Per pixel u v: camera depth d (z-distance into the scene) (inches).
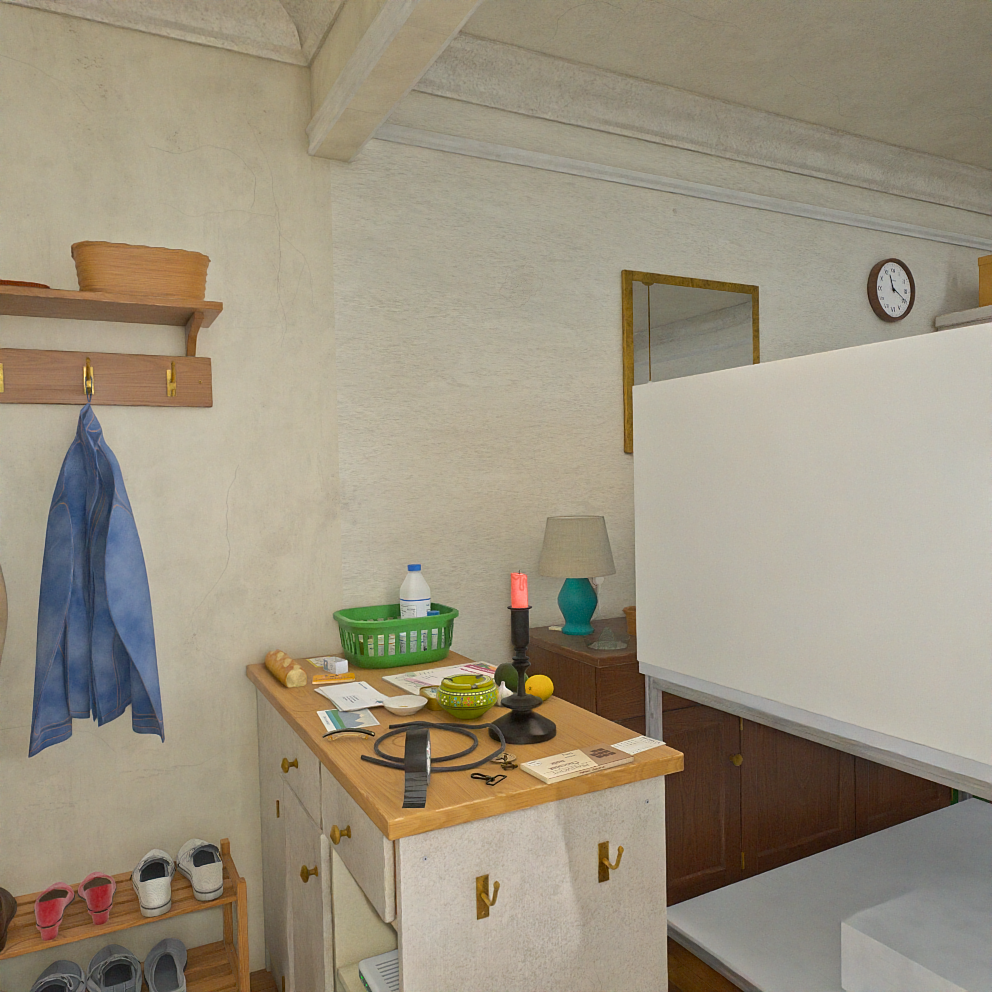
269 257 85.51
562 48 93.64
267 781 81.94
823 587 60.29
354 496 90.34
